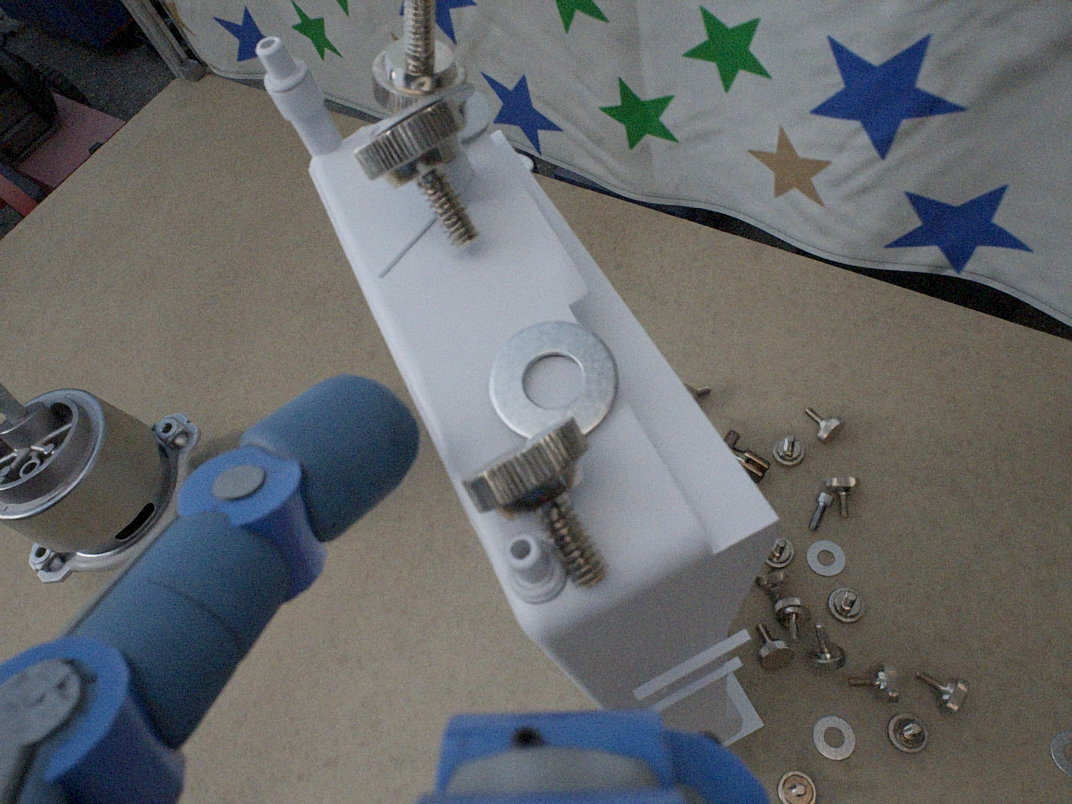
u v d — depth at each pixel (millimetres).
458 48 624
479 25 589
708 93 510
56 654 76
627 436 124
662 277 582
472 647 467
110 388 651
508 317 135
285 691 479
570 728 58
